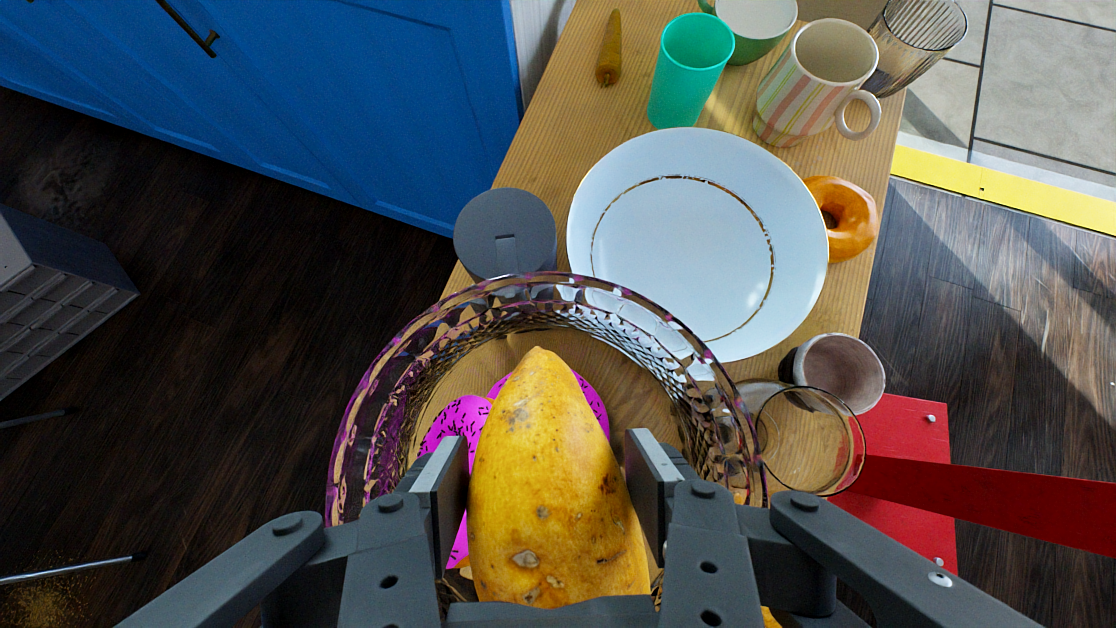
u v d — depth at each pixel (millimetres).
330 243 1305
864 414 1099
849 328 424
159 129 1247
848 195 424
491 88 546
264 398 1185
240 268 1294
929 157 1297
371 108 715
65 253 1144
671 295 430
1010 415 1096
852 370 377
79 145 1441
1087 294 1172
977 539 1025
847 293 433
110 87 1077
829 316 428
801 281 380
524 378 126
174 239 1330
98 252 1269
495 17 440
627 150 411
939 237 1232
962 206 1255
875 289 1199
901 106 490
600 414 296
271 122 898
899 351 1151
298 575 74
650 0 546
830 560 67
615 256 443
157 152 1420
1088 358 1126
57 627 1053
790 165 475
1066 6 1434
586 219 415
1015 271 1197
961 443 1083
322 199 1347
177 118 1088
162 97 989
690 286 431
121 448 1164
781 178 398
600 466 113
